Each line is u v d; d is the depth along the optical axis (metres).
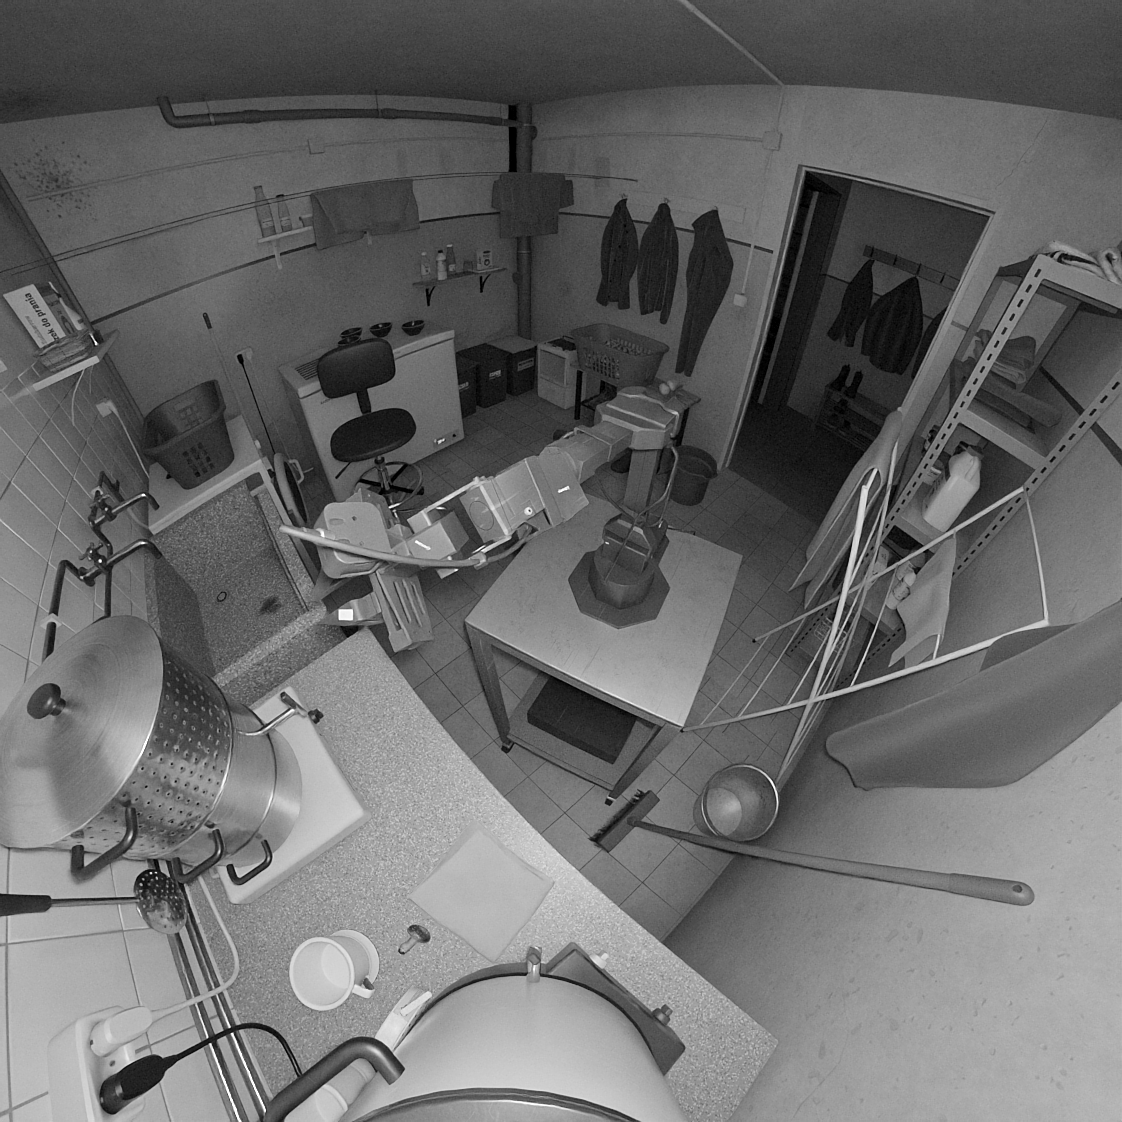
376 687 0.763
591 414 3.189
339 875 0.515
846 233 2.258
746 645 1.872
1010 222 0.849
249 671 0.836
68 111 0.696
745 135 1.345
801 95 1.073
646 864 1.242
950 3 0.412
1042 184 0.716
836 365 2.986
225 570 1.393
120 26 0.459
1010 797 0.354
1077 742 0.301
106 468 0.982
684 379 2.581
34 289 0.631
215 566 1.348
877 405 2.798
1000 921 0.250
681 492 2.443
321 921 0.458
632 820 1.237
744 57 0.926
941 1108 0.161
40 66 0.467
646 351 2.620
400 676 0.783
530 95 1.692
